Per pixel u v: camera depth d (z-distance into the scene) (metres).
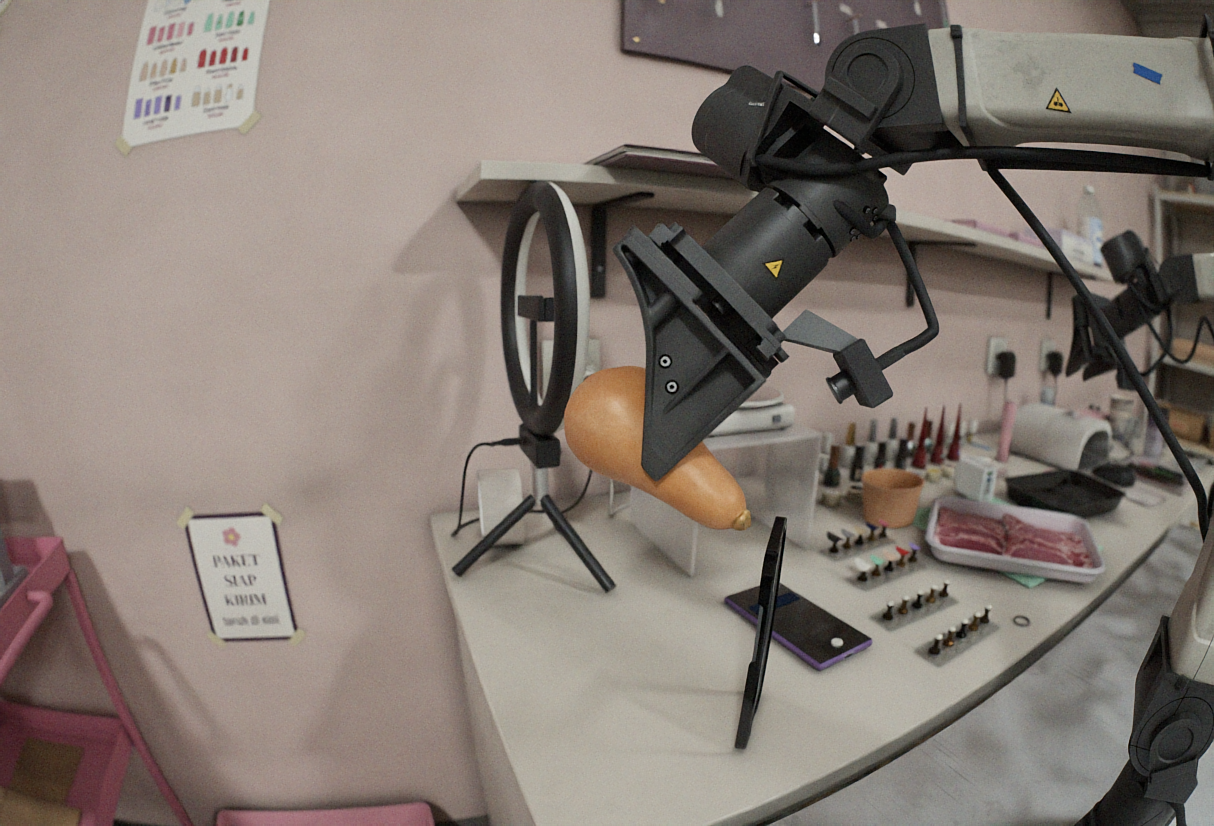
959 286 1.140
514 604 0.596
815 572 0.661
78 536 0.607
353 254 0.709
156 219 0.586
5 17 0.327
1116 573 0.564
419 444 0.796
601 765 0.376
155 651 0.684
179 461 0.665
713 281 0.304
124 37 0.482
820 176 0.296
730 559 0.701
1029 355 1.312
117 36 0.475
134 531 0.649
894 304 1.069
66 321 0.552
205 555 0.700
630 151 0.560
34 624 0.383
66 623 0.607
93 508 0.614
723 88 0.333
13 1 0.323
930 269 1.093
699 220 0.880
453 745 0.916
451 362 0.790
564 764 0.376
